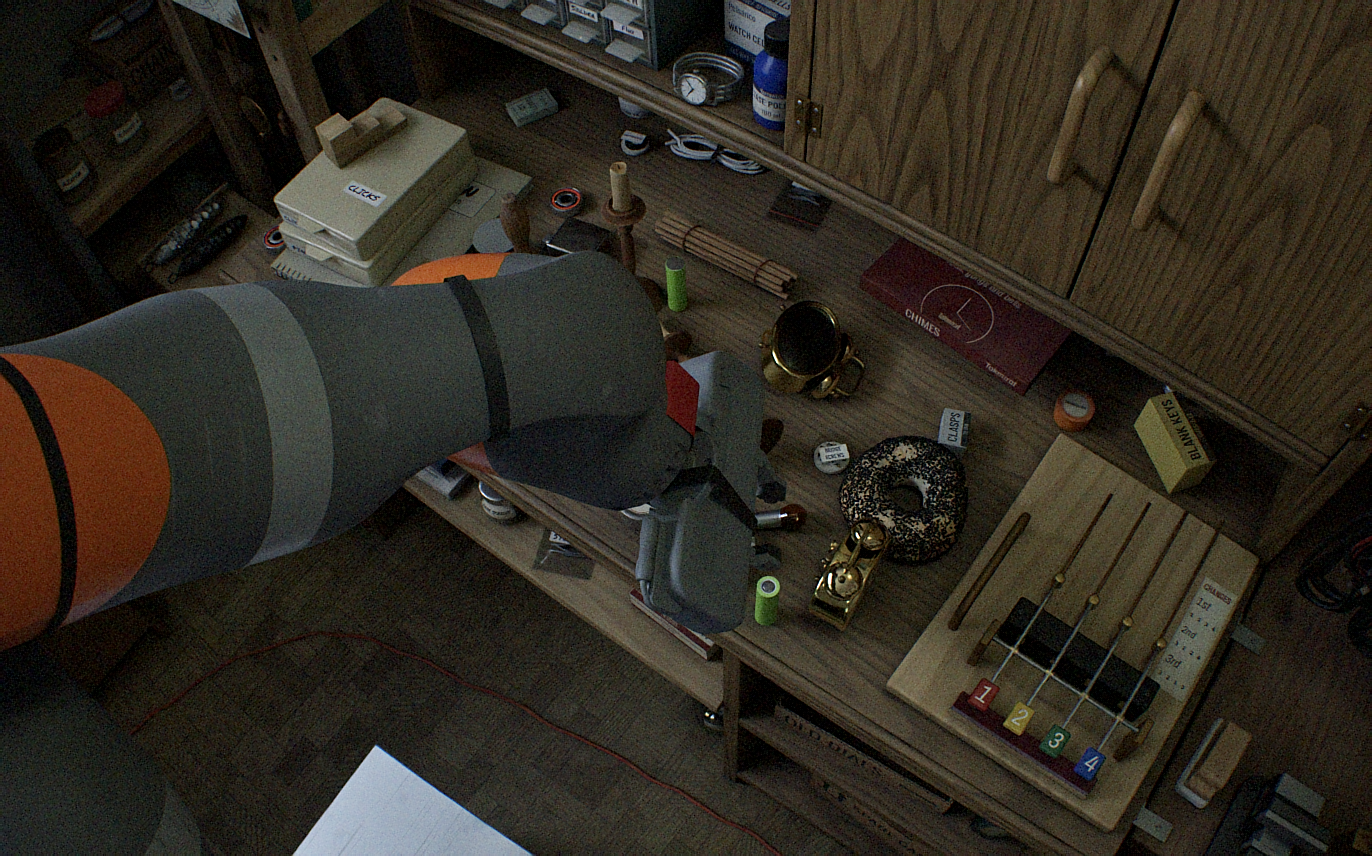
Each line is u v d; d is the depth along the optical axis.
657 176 1.177
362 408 0.479
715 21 1.028
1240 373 0.776
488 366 0.516
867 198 0.913
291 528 0.468
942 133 0.800
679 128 1.216
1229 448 0.992
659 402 0.666
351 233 1.031
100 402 0.356
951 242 0.888
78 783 0.381
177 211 1.653
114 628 1.464
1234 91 0.603
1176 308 0.774
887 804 1.148
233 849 1.448
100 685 1.575
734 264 1.084
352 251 1.048
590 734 1.547
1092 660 0.830
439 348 0.505
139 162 1.342
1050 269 0.835
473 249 1.125
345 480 0.480
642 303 0.610
